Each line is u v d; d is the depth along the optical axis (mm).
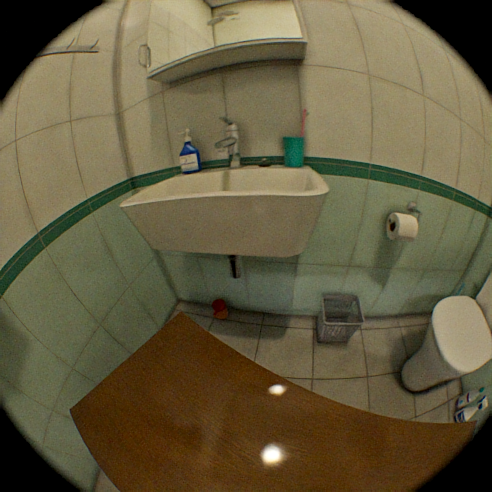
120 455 147
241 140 538
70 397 283
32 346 208
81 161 409
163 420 272
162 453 193
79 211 455
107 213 596
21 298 209
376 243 644
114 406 271
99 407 251
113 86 388
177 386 357
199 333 497
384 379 579
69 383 312
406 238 482
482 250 378
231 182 527
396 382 538
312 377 697
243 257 841
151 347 451
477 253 425
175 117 511
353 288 812
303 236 336
